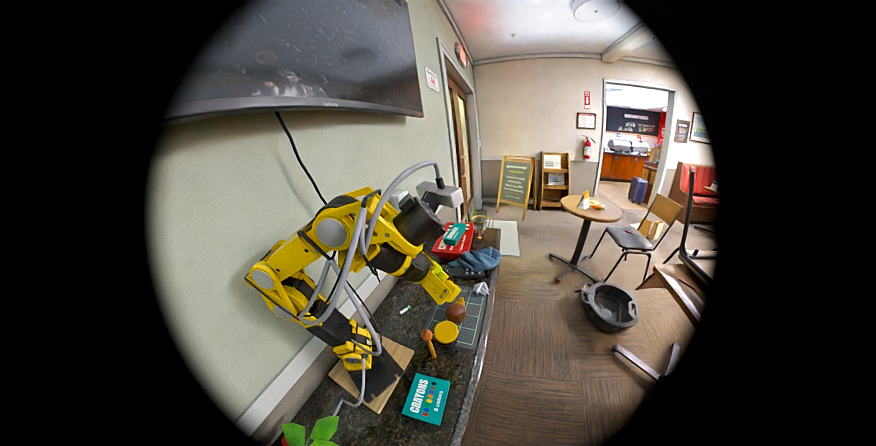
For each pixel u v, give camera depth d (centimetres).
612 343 73.5
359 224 16.0
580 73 178.8
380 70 40.3
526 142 267.5
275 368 23.2
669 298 76.4
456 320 46.1
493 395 71.4
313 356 32.1
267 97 17.6
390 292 65.5
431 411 25.9
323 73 25.4
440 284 25.5
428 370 36.9
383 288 62.4
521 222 254.3
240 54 11.9
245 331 19.8
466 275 66.7
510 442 46.1
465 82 185.1
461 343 42.9
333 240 17.8
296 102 22.3
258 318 22.7
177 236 11.8
